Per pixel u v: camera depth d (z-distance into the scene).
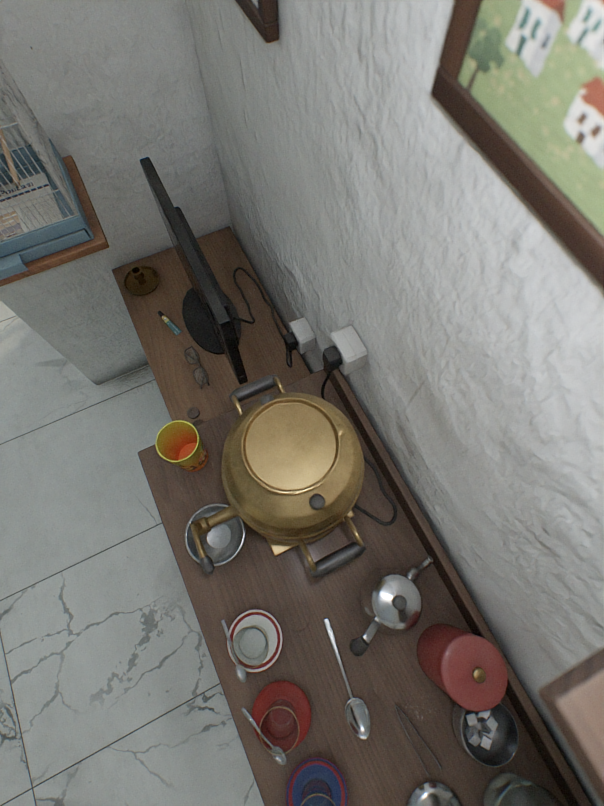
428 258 0.468
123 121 1.019
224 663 0.781
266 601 0.819
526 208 0.323
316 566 0.570
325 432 0.518
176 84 1.002
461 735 0.694
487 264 0.387
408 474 0.841
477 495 0.602
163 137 1.094
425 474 0.755
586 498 0.397
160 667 1.504
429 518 0.837
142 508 1.701
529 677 0.709
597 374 0.327
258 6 0.536
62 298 1.391
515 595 0.624
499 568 0.636
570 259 0.307
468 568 0.756
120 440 1.803
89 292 1.421
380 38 0.390
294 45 0.541
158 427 1.824
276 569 0.840
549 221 0.282
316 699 0.762
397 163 0.446
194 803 1.368
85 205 0.967
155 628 1.548
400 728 0.747
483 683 0.640
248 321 1.231
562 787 0.699
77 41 0.855
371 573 0.804
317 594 0.824
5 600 1.579
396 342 0.636
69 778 1.390
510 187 0.328
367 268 0.620
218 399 1.206
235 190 1.180
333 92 0.503
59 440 1.802
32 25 0.805
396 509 0.876
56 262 0.922
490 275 0.390
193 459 0.824
